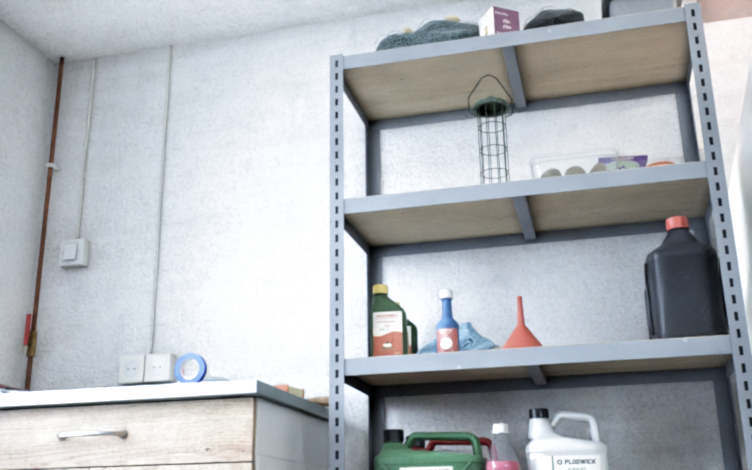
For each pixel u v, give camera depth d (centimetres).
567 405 234.4
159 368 263.0
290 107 282.9
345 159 272.5
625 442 228.1
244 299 267.1
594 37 228.0
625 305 238.3
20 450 207.8
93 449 203.2
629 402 230.7
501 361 202.0
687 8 215.7
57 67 311.7
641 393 230.6
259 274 268.3
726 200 199.7
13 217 281.7
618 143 252.1
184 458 197.0
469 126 265.3
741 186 249.3
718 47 308.4
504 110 230.2
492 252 252.0
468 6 277.5
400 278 256.6
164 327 271.1
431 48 230.5
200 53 298.0
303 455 225.6
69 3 276.8
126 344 272.6
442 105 263.7
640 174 206.7
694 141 246.1
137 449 200.4
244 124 285.4
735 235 279.8
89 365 273.7
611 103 256.2
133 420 202.8
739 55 313.9
